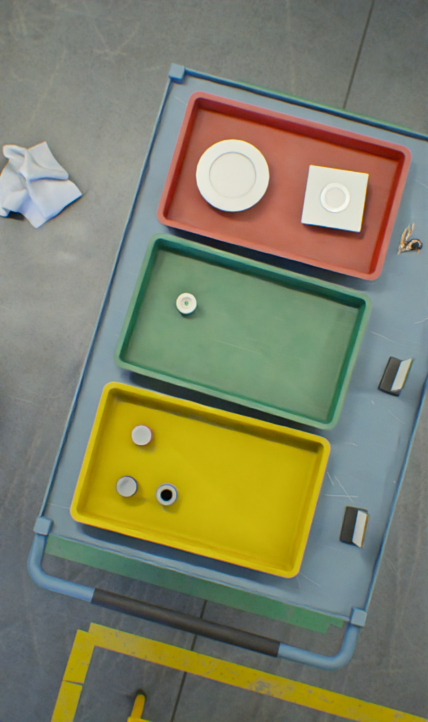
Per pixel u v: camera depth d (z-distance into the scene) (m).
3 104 2.543
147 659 2.438
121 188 2.526
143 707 2.430
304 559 1.606
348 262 1.638
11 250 2.515
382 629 2.442
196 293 1.635
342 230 1.642
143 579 2.452
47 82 2.547
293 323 1.631
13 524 2.464
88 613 2.447
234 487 1.611
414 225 1.647
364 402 1.625
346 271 1.596
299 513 1.607
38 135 2.537
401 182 1.606
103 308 1.630
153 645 2.440
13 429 2.481
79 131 2.537
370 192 1.647
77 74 2.548
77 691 2.432
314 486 1.571
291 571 1.561
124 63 2.550
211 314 1.632
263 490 1.611
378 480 1.616
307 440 1.593
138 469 1.614
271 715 2.428
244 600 2.448
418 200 1.650
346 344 1.627
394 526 2.461
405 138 1.658
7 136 2.537
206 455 1.615
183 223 1.643
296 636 2.442
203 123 1.656
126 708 2.430
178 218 1.644
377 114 2.539
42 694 2.433
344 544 1.608
